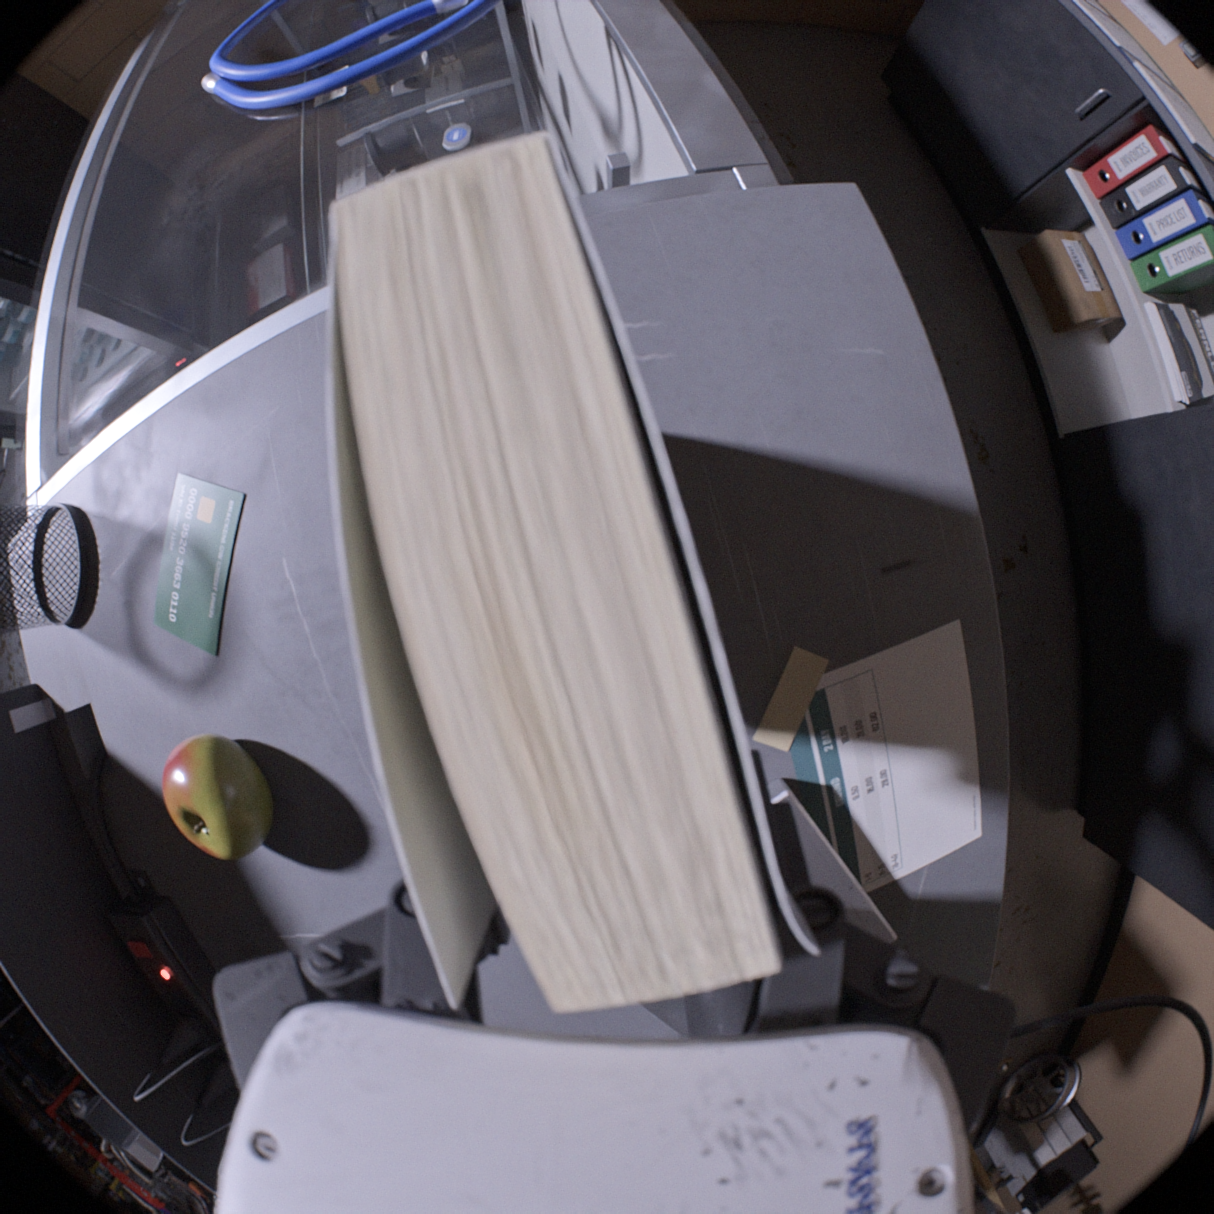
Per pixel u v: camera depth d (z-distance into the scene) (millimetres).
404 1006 64
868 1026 56
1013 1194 814
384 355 54
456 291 53
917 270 1111
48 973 140
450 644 56
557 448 54
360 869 248
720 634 236
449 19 190
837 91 1053
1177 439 637
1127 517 863
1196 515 632
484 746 57
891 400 226
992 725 239
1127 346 934
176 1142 135
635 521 55
